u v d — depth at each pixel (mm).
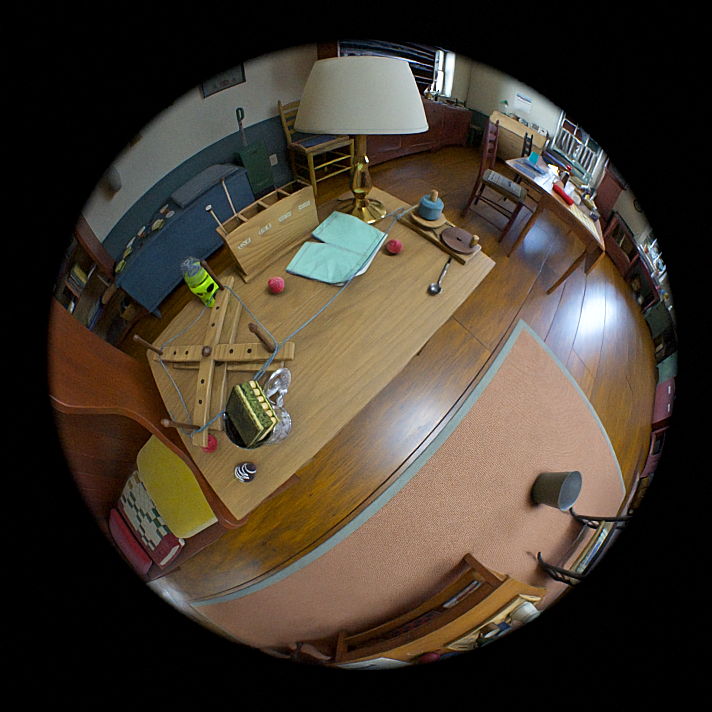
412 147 1873
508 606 311
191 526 453
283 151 1463
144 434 605
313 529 922
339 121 255
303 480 1012
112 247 786
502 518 904
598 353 1243
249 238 442
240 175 1038
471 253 540
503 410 1118
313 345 473
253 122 982
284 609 670
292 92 869
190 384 440
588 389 1145
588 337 1290
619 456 900
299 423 420
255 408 286
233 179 1025
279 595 724
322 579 801
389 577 811
